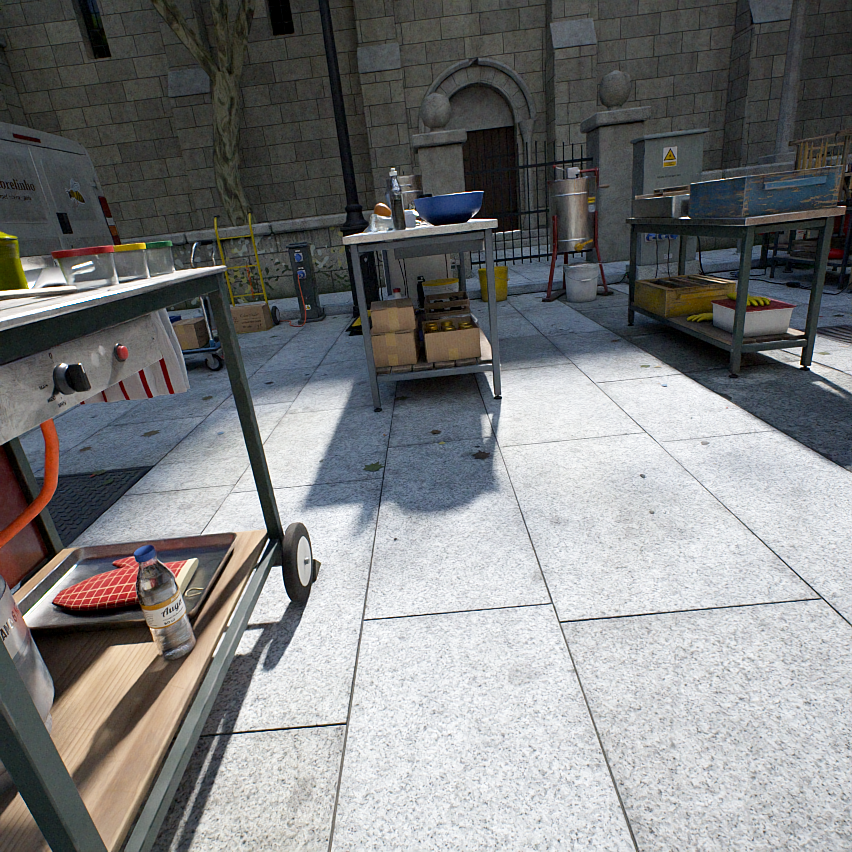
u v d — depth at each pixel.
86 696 0.892
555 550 1.459
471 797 0.866
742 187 2.324
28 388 0.558
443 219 2.431
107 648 0.996
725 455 1.863
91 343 0.669
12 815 0.713
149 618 0.912
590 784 0.865
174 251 6.905
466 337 2.672
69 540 1.804
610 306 4.641
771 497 1.586
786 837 0.765
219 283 1.103
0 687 0.489
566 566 1.390
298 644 1.230
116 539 1.777
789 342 2.534
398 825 0.838
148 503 2.004
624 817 0.817
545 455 2.020
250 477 2.123
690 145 5.036
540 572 1.379
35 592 1.154
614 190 6.601
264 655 1.210
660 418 2.231
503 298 5.563
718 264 5.751
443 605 1.302
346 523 1.711
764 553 1.353
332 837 0.836
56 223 4.633
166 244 1.006
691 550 1.396
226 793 0.916
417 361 2.763
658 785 0.851
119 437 2.765
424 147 6.430
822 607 1.163
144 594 0.894
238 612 1.075
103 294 0.693
